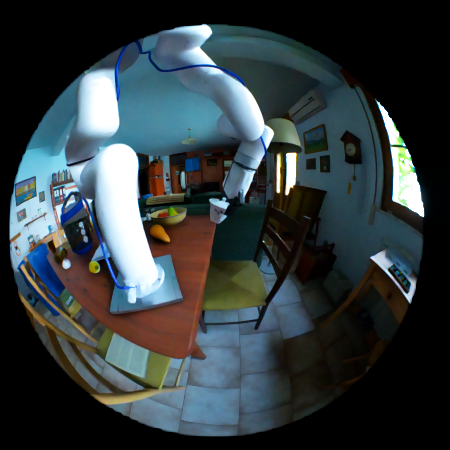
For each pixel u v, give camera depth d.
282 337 0.537
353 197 0.632
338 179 0.809
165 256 0.349
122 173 0.134
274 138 0.667
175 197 1.045
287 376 0.228
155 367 0.178
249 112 0.132
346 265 0.739
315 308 0.667
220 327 0.704
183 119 1.916
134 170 0.159
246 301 0.494
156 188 4.937
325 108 0.453
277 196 2.985
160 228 0.470
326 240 1.141
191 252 0.394
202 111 1.662
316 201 1.139
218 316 0.800
